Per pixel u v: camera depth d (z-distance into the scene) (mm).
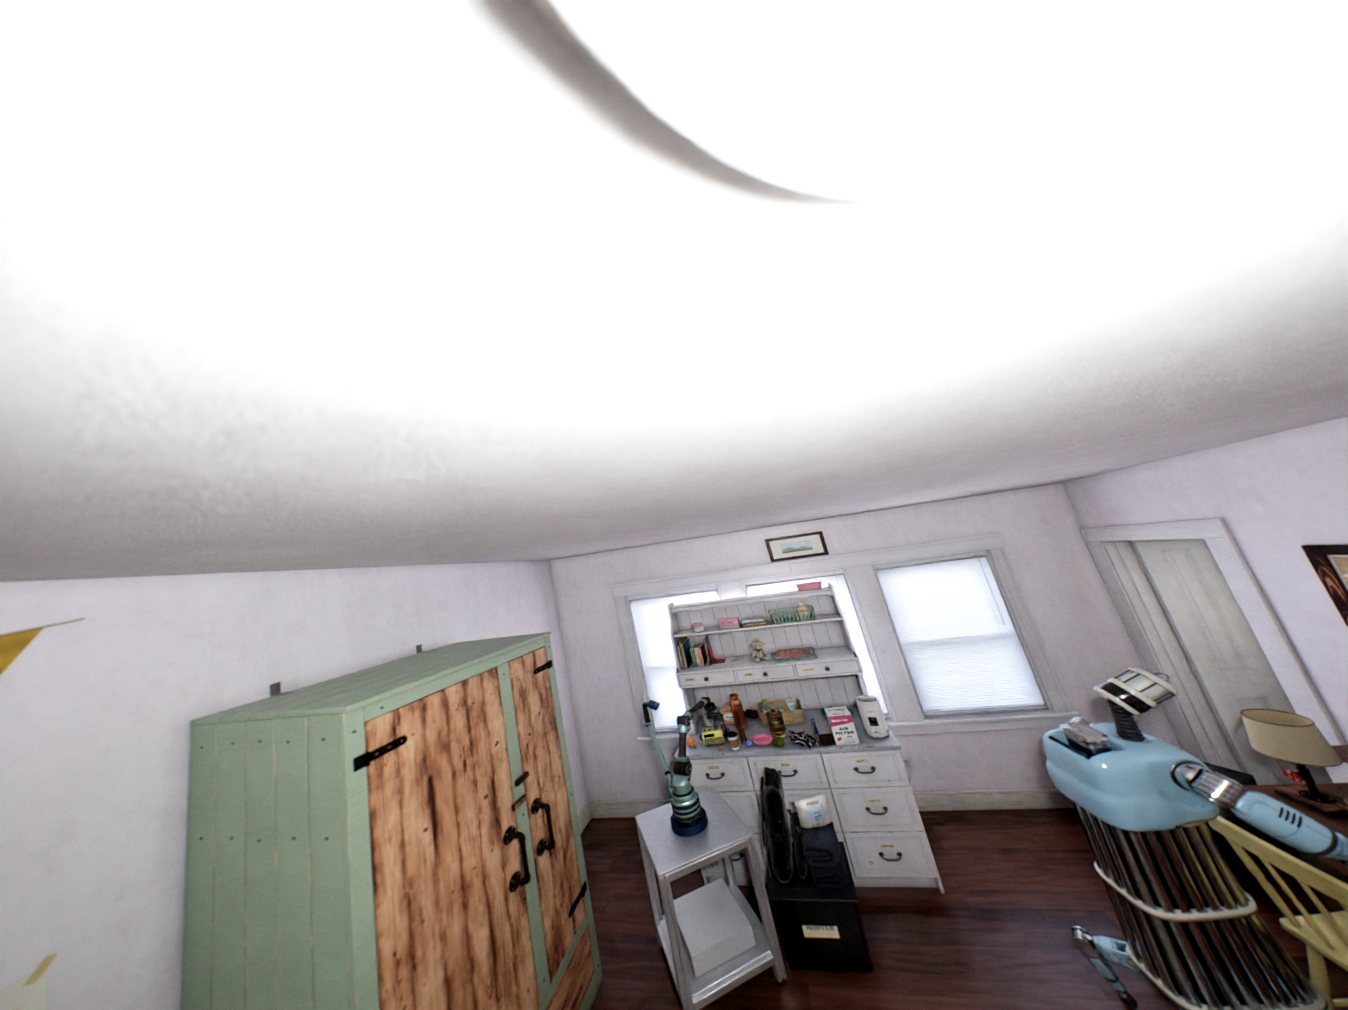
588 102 156
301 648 1524
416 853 1165
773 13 94
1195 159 222
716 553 3111
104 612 1106
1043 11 93
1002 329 390
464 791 1370
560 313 277
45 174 155
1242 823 1888
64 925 930
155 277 205
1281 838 1120
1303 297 412
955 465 1239
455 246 212
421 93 146
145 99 137
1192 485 1908
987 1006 1475
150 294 215
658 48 108
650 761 2952
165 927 1062
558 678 3061
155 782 1111
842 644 2707
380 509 770
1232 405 912
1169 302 383
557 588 3338
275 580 1504
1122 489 2273
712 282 267
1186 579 2359
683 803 1857
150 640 1172
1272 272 354
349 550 1247
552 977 1512
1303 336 527
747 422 561
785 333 343
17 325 223
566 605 3296
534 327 288
